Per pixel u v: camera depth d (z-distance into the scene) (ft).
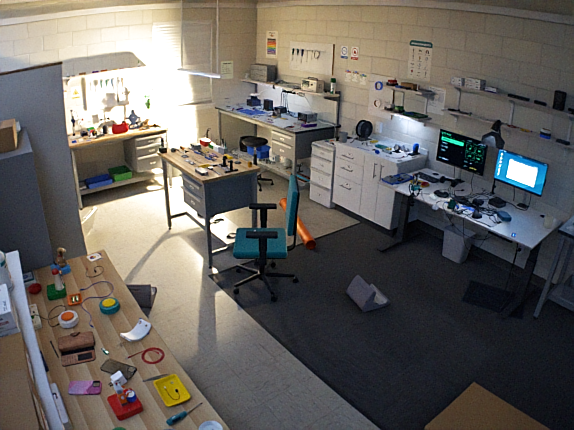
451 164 12.907
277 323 10.461
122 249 13.443
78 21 14.926
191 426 4.696
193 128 20.518
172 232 14.696
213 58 19.714
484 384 8.433
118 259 12.856
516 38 10.613
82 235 11.036
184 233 14.663
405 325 10.460
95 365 5.459
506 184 12.266
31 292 6.759
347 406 8.044
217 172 11.859
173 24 17.749
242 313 10.771
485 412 7.034
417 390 8.406
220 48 19.730
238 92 21.334
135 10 16.348
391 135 15.579
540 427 6.501
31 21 13.495
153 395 5.097
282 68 19.703
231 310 10.863
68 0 14.248
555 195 10.961
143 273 12.220
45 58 14.643
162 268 12.535
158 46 17.848
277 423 7.606
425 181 13.174
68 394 4.862
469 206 11.411
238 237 11.550
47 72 8.837
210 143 14.118
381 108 15.516
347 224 15.733
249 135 22.757
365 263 13.231
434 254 13.833
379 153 14.208
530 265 10.571
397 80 14.655
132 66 17.344
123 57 16.906
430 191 12.384
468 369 8.913
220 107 20.611
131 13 16.283
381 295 11.394
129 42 16.797
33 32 13.852
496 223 10.401
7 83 8.247
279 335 10.046
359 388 8.506
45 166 9.685
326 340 9.925
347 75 16.532
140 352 5.820
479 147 11.930
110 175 17.998
